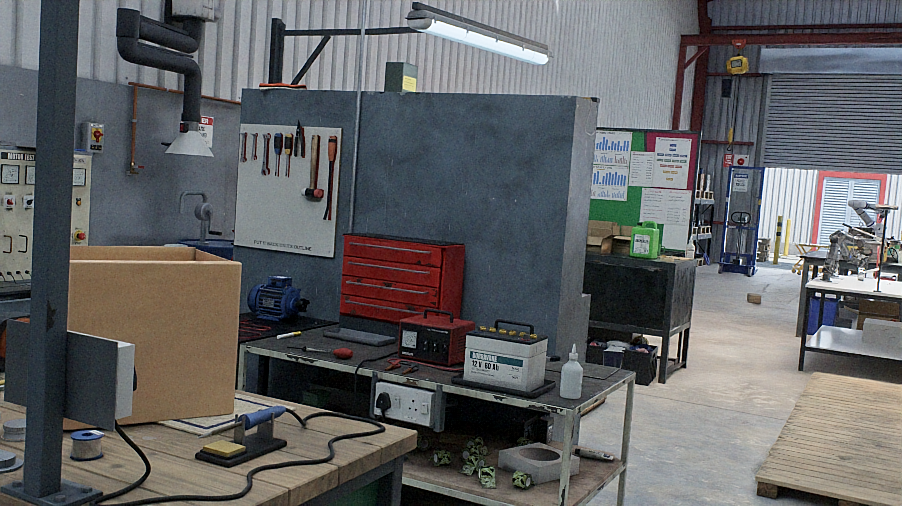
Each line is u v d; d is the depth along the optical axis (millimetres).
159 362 1791
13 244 4378
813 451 4682
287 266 4309
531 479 3050
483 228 3803
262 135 4329
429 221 3925
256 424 1684
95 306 1709
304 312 4030
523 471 3155
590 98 3803
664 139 7319
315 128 4178
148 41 5104
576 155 3656
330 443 1739
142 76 5493
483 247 3805
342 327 3896
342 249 4151
